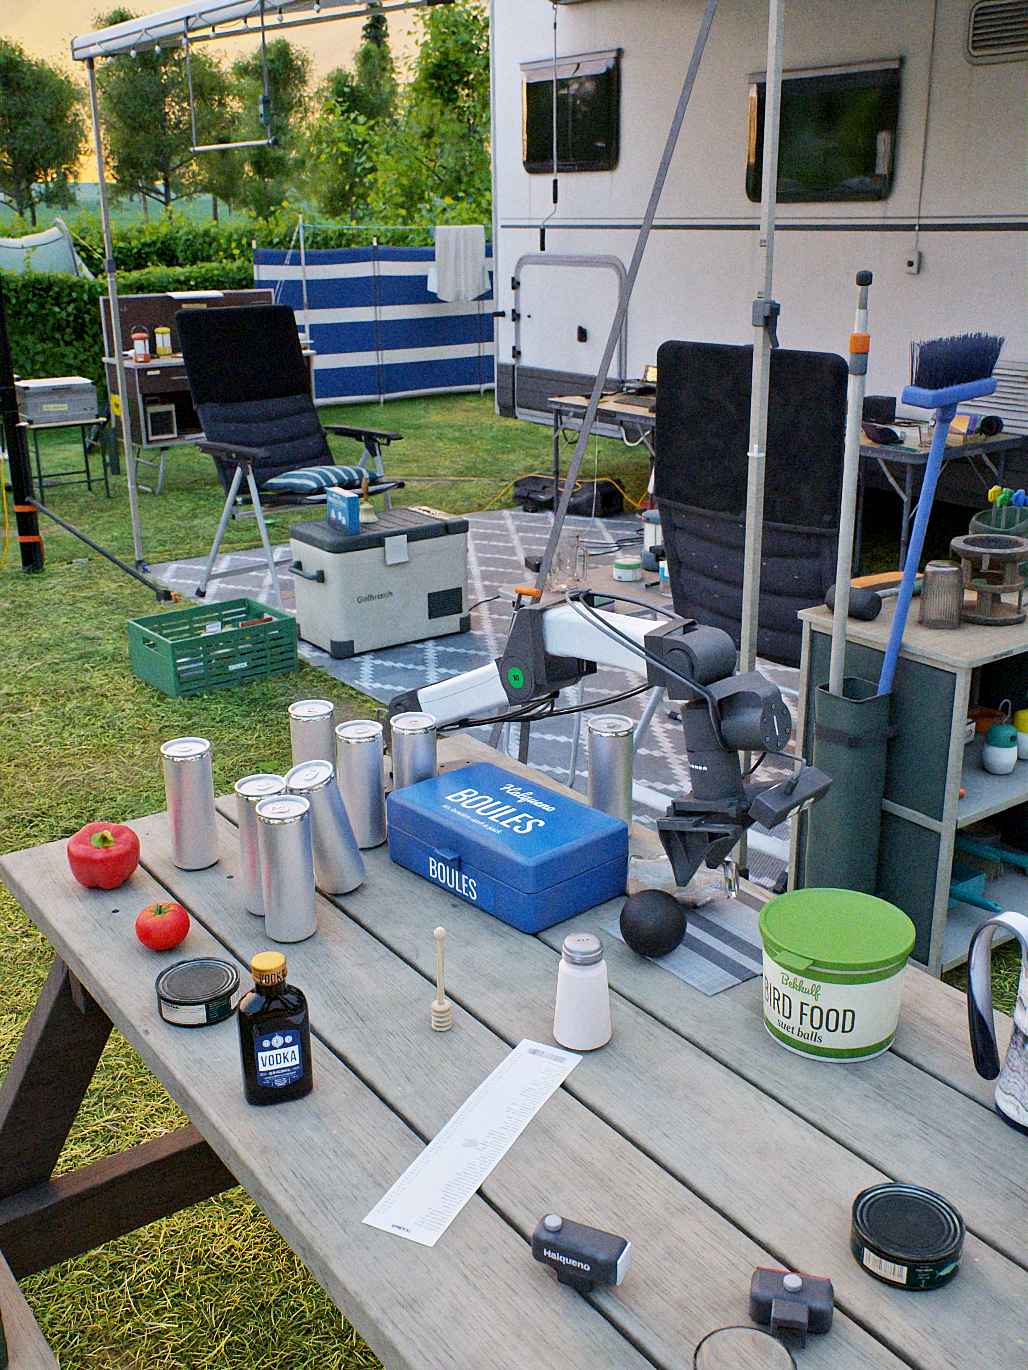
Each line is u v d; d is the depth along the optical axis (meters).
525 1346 0.984
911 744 2.615
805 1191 1.135
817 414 2.990
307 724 1.775
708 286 6.345
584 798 1.898
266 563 5.826
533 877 1.514
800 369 2.995
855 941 1.297
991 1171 1.157
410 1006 1.406
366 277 10.694
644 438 5.781
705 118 6.153
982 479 5.102
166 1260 2.088
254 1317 1.981
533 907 1.525
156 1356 1.915
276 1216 1.143
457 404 11.202
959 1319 1.003
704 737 1.503
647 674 1.531
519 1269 1.056
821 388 2.967
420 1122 1.227
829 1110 1.237
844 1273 1.048
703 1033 1.354
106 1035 1.666
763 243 2.747
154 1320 1.971
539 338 7.448
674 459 3.332
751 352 3.087
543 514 7.141
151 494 7.743
